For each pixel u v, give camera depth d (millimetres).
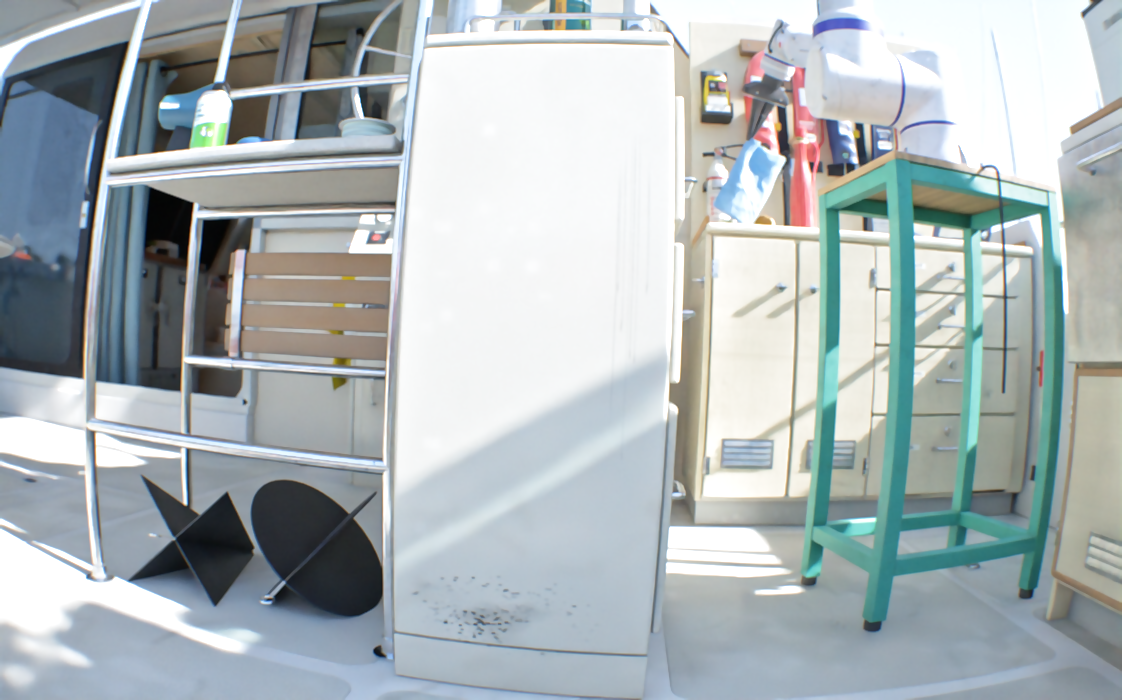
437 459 873
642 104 867
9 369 2708
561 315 864
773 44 1726
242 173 996
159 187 1164
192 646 836
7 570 904
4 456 1778
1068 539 875
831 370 1309
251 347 1367
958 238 1840
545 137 879
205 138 1033
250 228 6386
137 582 1035
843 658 913
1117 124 768
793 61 1610
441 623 861
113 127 1033
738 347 1834
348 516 1184
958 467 1348
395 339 947
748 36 2348
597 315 859
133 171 1033
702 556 1548
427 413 877
